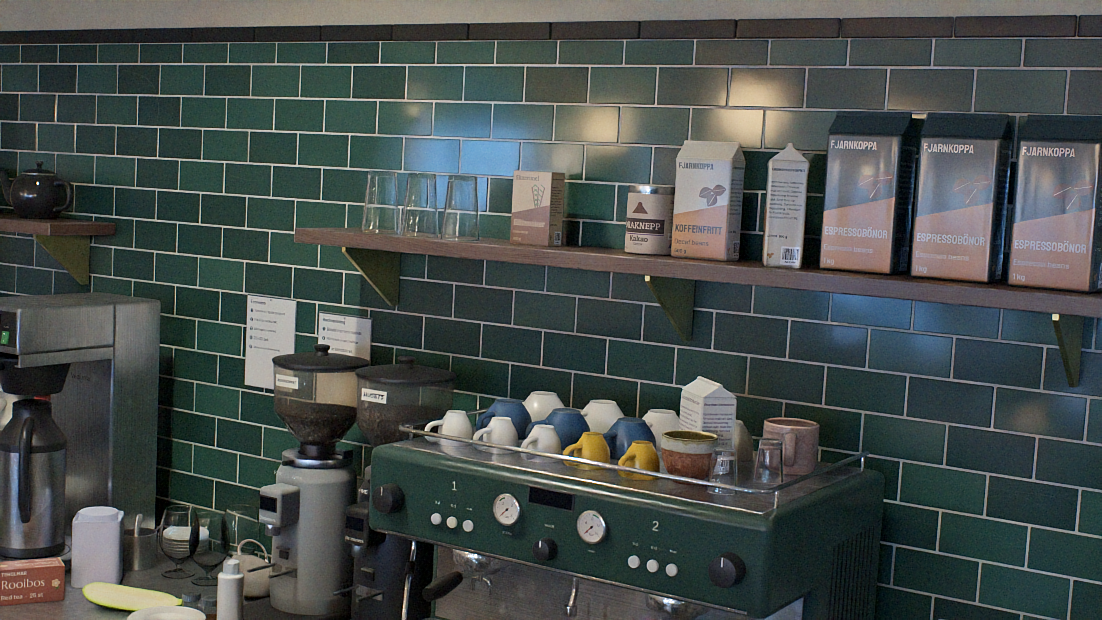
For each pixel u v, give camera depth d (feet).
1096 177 6.934
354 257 9.504
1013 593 7.758
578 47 9.069
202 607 9.683
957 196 7.345
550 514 7.226
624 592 7.731
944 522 7.947
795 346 8.376
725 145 8.180
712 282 8.645
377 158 9.997
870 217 7.637
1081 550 7.553
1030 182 7.122
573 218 9.161
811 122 8.250
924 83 7.883
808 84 8.249
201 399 11.061
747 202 8.493
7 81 12.136
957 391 7.869
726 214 8.102
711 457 7.193
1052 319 6.998
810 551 7.011
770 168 7.769
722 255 8.128
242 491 10.871
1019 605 7.743
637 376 8.958
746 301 8.530
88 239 11.642
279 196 10.514
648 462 7.287
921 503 8.011
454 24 9.569
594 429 8.351
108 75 11.448
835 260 7.762
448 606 8.385
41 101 11.909
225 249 10.838
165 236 11.184
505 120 9.398
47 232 10.942
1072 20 7.432
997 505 7.781
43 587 9.587
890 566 8.128
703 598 6.781
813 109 8.247
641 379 8.945
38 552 10.155
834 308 8.234
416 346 9.893
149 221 11.274
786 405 8.424
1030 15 7.572
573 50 9.090
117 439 10.508
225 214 10.820
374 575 8.945
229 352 10.871
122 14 11.350
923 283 7.207
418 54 9.757
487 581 7.808
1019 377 7.684
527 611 8.082
